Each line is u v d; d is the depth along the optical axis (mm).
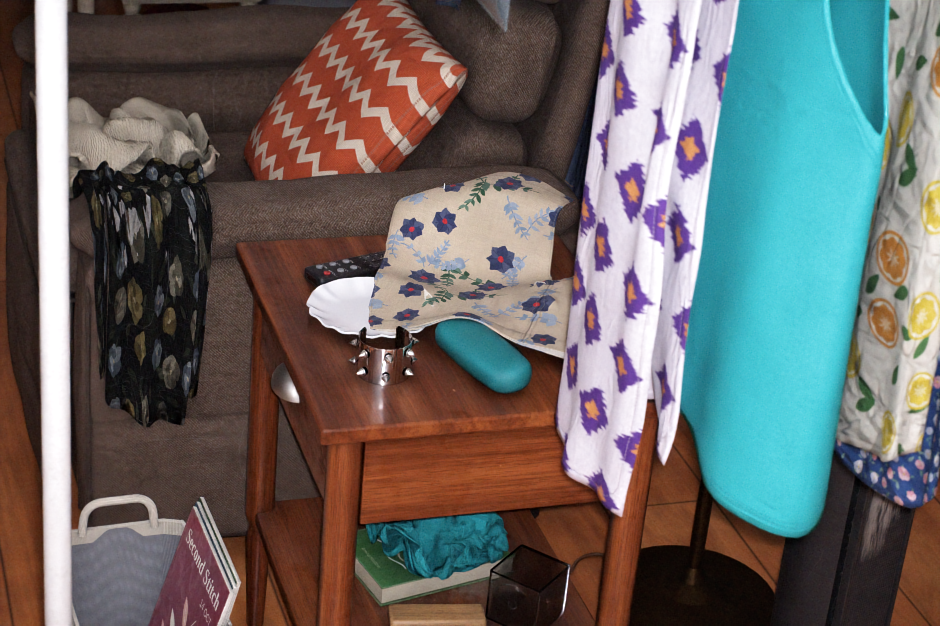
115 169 2970
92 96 3300
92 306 2691
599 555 3116
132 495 2698
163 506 2859
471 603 2631
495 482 2359
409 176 2803
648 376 1801
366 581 2641
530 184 2626
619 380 1832
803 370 1697
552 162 2953
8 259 3178
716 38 1677
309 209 2716
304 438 2427
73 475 3201
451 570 2606
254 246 2631
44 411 1718
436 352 2410
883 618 2656
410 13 3041
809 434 1719
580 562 3102
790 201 1665
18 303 3020
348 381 2327
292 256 2614
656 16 1694
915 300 1682
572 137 2942
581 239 1912
